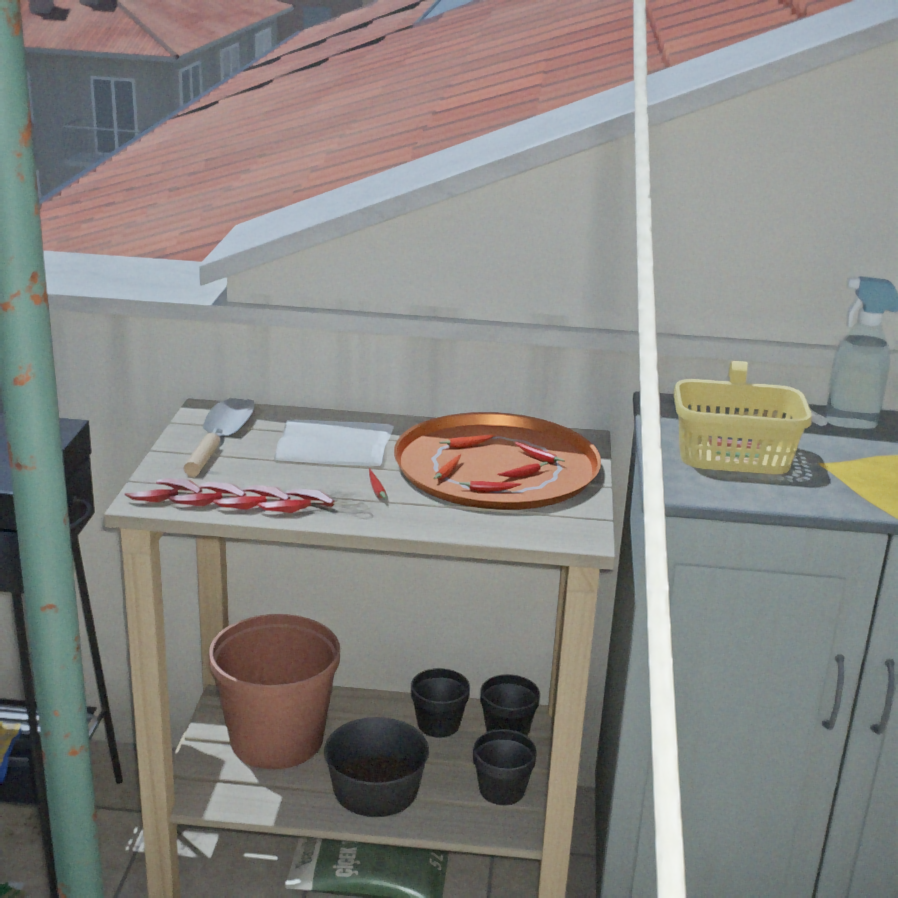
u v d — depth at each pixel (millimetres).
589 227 2160
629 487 2270
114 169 6096
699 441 2061
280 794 2257
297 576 2496
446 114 3745
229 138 5504
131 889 2334
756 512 1863
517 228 2172
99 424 2397
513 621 2495
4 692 2679
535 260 2192
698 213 2133
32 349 1002
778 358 2203
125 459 2423
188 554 2498
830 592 1908
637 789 2096
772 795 2072
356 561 2470
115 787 2579
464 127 3510
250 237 2273
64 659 1125
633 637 1977
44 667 1124
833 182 2092
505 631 2506
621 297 2206
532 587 2459
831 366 2200
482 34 5353
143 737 2118
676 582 1925
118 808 2524
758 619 1938
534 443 2218
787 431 1932
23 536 1072
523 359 2267
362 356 2292
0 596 2579
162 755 2131
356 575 2483
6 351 1001
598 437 2262
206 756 2340
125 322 2306
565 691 2005
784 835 2103
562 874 2159
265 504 1944
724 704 2007
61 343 2335
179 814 2200
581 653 1973
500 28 5428
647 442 420
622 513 2376
